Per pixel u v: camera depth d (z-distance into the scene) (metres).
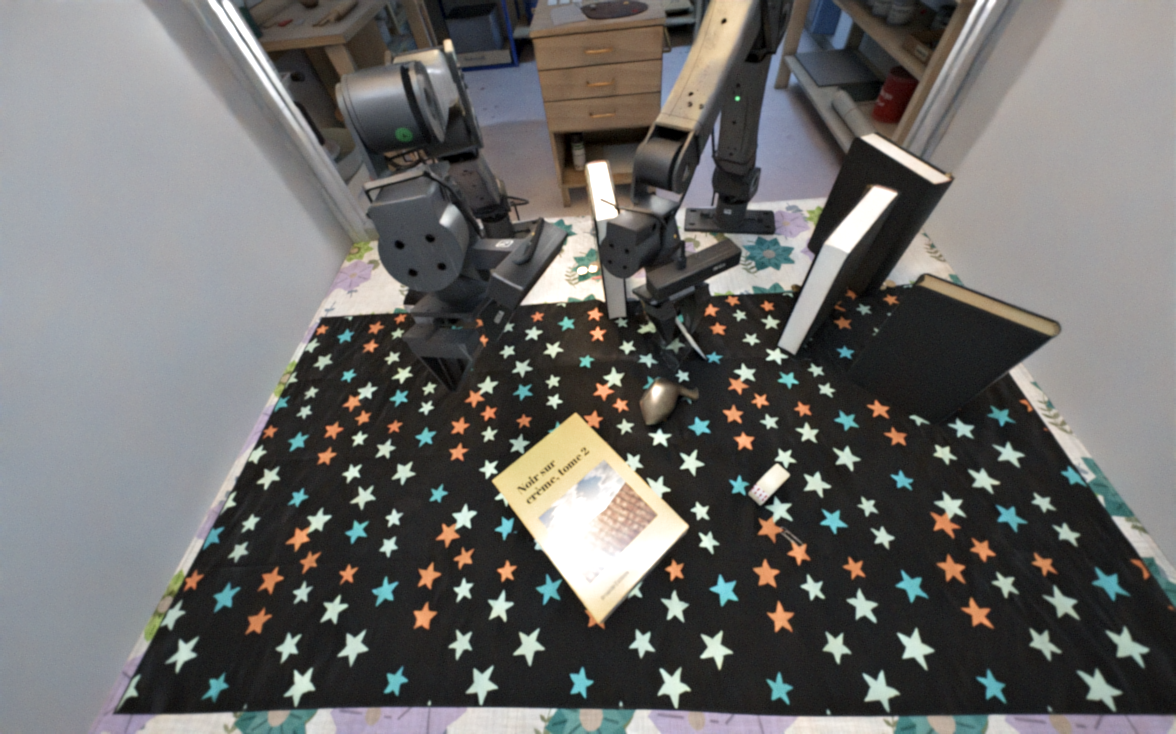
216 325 0.624
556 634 0.473
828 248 0.508
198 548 0.569
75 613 0.453
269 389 0.711
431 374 0.710
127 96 0.525
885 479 0.543
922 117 0.752
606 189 0.616
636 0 1.697
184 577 0.547
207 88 0.628
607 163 0.654
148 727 0.456
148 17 0.553
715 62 0.481
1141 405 0.482
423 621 0.493
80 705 0.453
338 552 0.548
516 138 2.762
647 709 0.428
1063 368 0.566
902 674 0.427
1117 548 0.474
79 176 0.474
